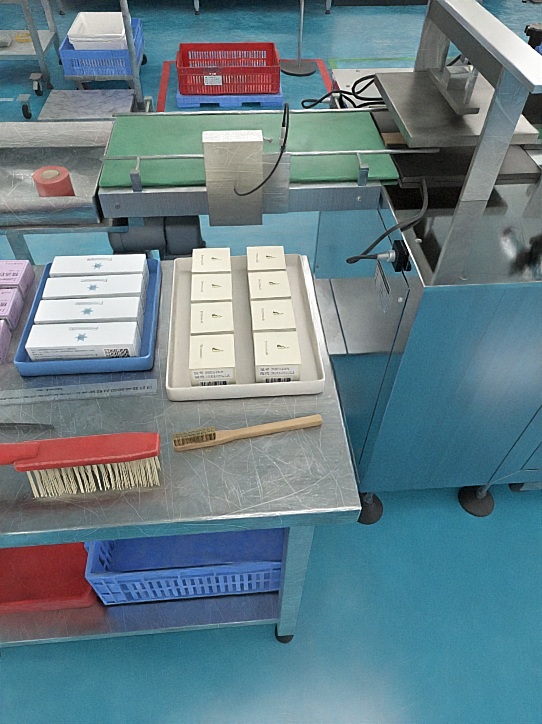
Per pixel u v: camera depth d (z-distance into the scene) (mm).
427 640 1222
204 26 4243
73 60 3100
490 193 931
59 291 789
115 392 720
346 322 1342
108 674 1167
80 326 739
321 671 1176
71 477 605
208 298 773
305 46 3963
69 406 704
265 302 769
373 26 4304
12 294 808
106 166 982
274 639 1218
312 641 1217
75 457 583
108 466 604
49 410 699
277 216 2411
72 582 1122
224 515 603
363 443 1222
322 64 3716
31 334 727
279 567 1019
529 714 1131
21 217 971
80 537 606
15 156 1160
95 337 725
